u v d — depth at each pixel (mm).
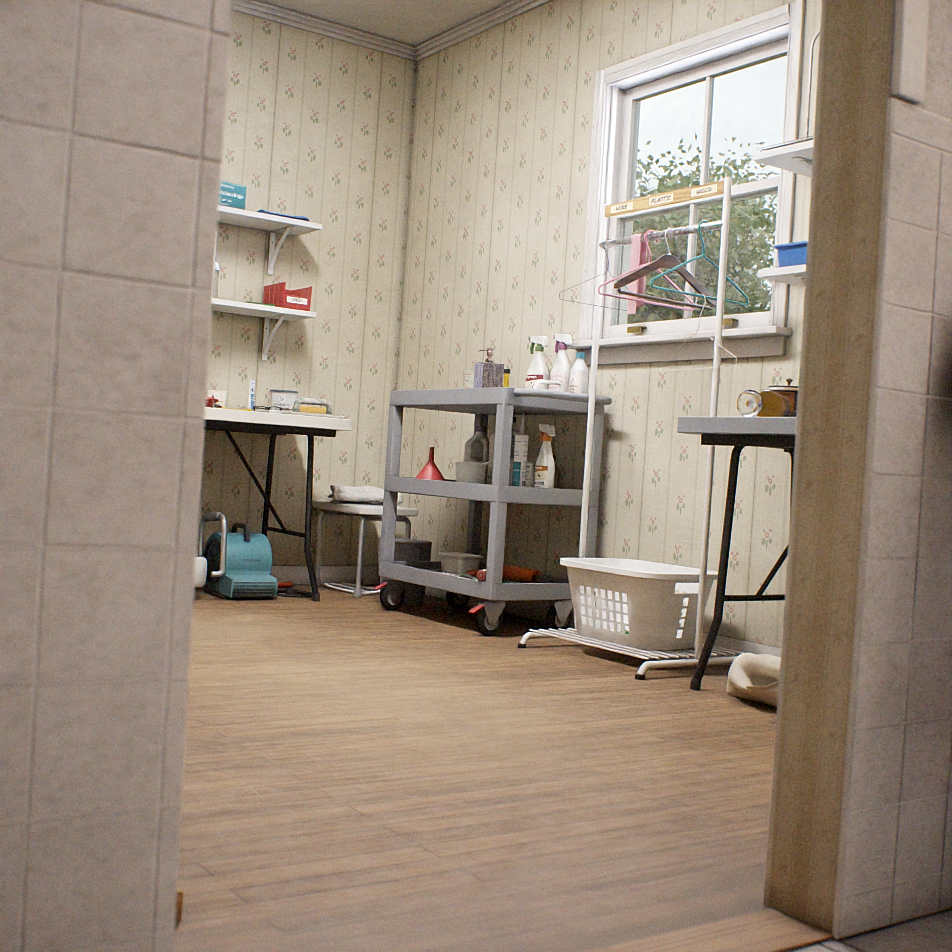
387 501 4698
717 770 2414
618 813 2060
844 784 1541
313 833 1842
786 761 1621
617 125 4530
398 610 4705
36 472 944
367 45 5496
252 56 5191
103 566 977
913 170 1561
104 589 978
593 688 3260
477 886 1655
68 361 954
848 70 1594
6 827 940
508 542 4865
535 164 4847
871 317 1545
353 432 5548
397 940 1447
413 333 5560
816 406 1611
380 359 5615
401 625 4277
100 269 966
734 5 3974
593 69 4572
